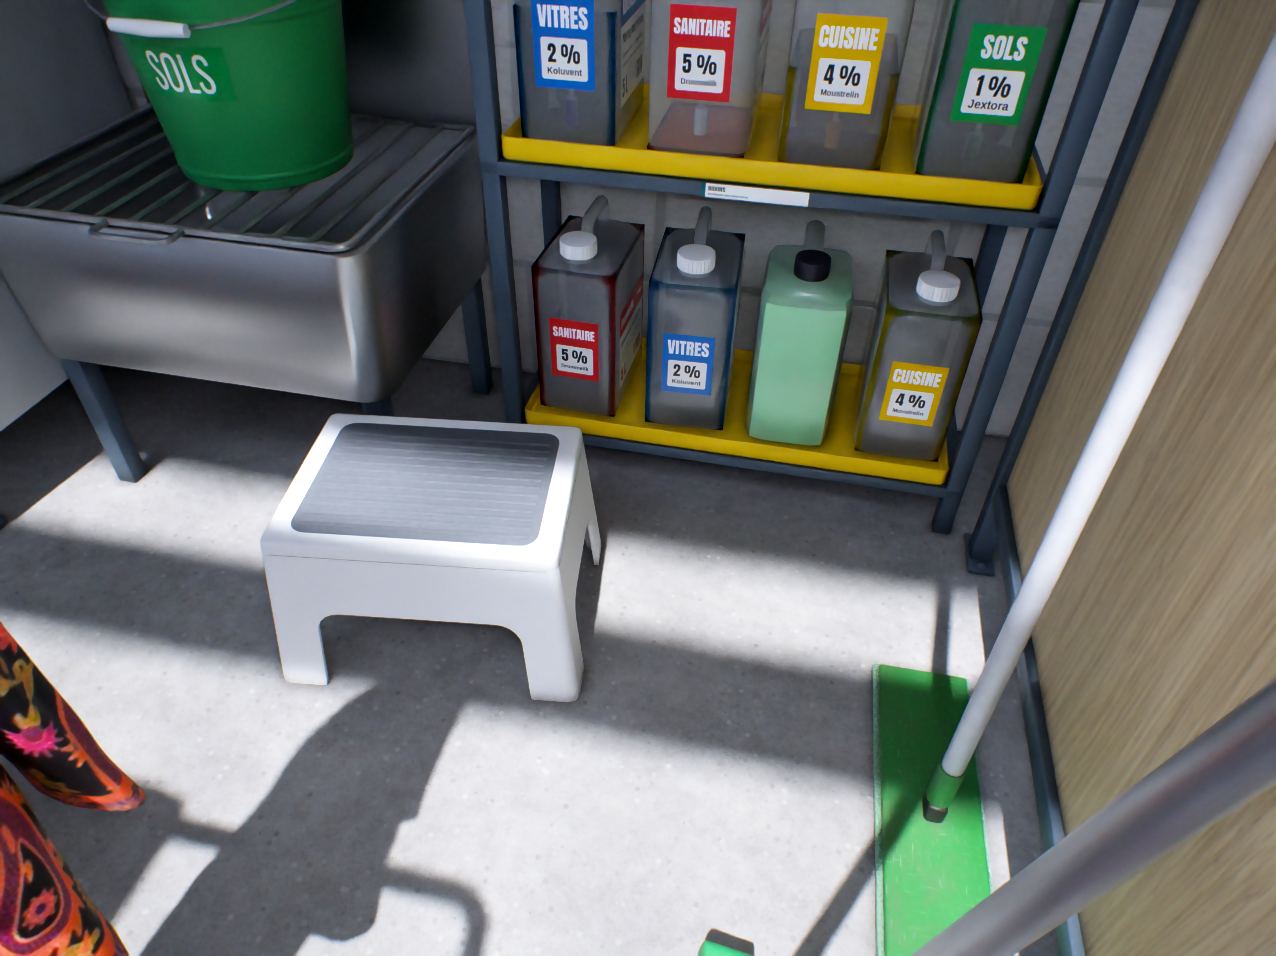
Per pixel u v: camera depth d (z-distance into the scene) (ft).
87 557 4.138
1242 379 2.026
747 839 3.129
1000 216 3.297
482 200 4.458
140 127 4.174
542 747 3.399
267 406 5.072
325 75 3.506
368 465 3.509
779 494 4.550
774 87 4.018
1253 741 0.890
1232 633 1.905
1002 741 3.451
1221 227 1.655
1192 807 0.959
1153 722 2.198
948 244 4.317
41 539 4.224
